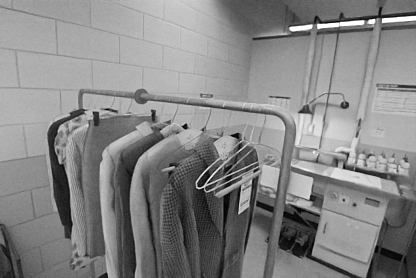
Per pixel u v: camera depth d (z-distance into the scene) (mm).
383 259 2294
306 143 2744
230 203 745
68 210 1176
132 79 1707
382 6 2036
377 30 2081
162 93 1963
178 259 571
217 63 2497
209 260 777
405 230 2205
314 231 2540
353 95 2358
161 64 1895
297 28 3765
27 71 1189
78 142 932
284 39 2740
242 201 801
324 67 2501
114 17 1505
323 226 2155
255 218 2987
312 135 2686
